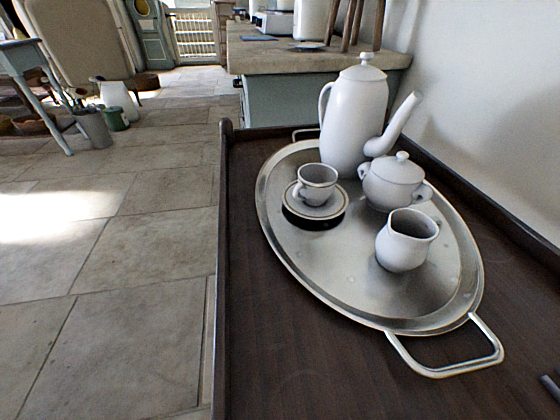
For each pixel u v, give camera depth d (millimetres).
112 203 1525
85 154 2014
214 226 1374
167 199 1559
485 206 380
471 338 245
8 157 1966
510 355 233
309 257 317
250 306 269
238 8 3533
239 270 305
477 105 498
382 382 216
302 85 673
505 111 447
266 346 238
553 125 381
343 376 219
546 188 399
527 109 413
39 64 1767
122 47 2522
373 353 234
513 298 279
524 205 434
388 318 255
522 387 214
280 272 303
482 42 474
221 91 3482
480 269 291
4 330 932
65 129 1948
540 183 406
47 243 1269
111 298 1036
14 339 907
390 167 346
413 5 637
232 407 202
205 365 847
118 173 1799
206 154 2028
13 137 1815
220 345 213
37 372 827
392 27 729
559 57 365
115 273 1131
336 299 270
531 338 245
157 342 903
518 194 441
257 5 1464
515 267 312
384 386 214
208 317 977
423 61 626
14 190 1623
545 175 398
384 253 283
